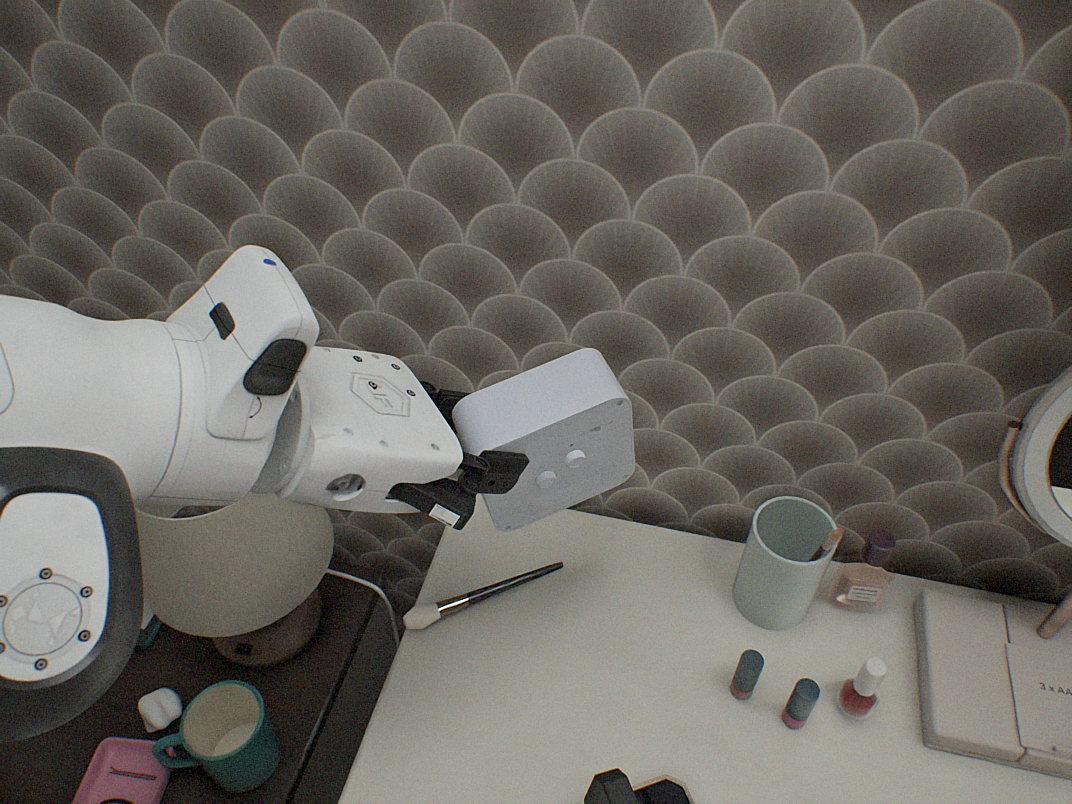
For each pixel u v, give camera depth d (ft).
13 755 2.934
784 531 2.562
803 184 1.905
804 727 2.343
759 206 1.970
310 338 1.269
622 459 2.000
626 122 1.902
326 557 2.921
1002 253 1.908
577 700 2.395
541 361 2.491
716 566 2.706
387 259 2.355
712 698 2.400
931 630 2.442
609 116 1.901
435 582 2.662
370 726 2.344
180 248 2.517
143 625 3.232
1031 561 2.594
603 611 2.592
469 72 1.907
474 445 1.783
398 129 2.054
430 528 3.263
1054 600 2.696
